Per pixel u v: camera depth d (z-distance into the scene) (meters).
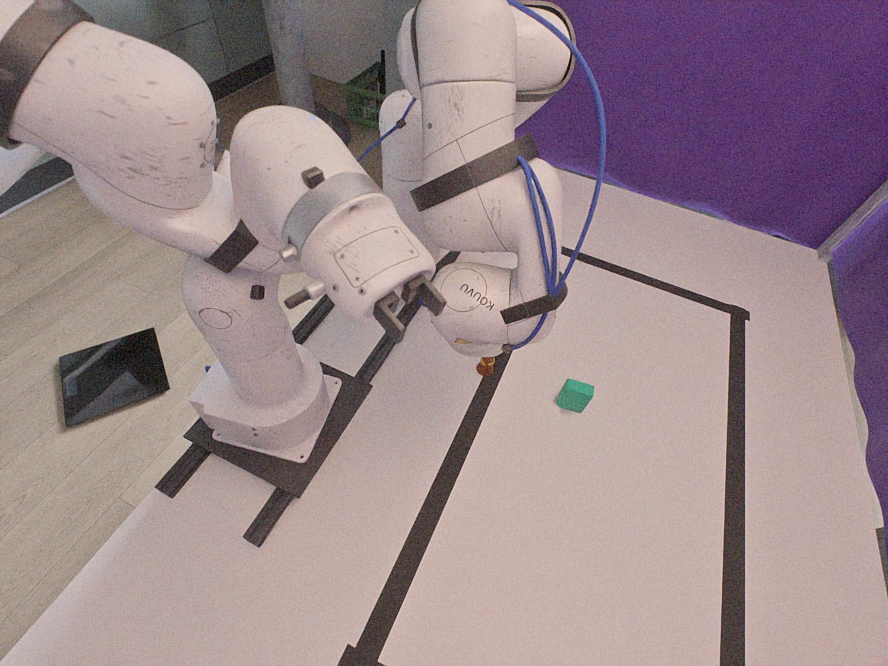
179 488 0.537
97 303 1.677
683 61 0.833
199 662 0.442
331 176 0.271
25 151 0.323
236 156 0.284
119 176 0.266
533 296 0.380
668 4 0.789
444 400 0.651
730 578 0.534
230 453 0.548
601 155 0.315
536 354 0.719
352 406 0.603
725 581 0.531
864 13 0.697
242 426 0.502
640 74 0.881
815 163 0.860
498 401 0.658
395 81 2.223
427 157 0.363
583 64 0.310
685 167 0.963
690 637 0.492
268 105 2.726
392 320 0.271
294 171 0.269
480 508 0.559
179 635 0.453
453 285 0.398
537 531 0.548
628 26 0.837
